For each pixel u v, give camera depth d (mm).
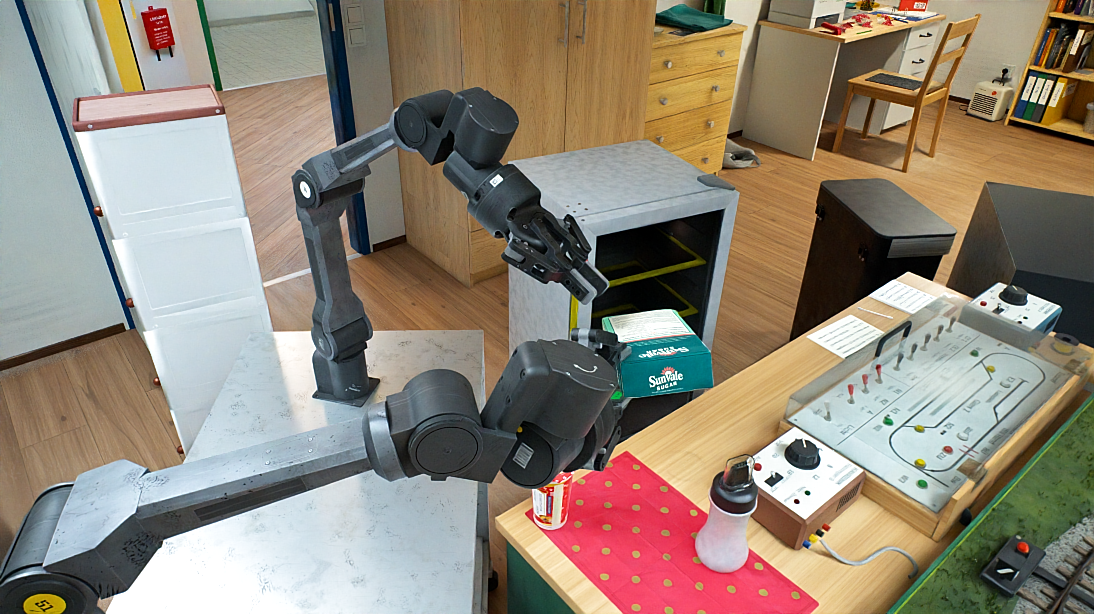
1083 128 4913
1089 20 4585
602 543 1019
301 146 4542
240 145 4537
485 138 759
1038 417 1133
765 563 997
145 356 2683
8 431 2334
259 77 5829
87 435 2325
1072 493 1051
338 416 1225
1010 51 5235
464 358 1369
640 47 3125
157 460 2238
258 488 481
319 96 5430
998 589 899
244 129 4786
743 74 4607
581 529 1039
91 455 2251
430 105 815
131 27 4801
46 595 459
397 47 2938
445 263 3238
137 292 1540
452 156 804
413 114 816
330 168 982
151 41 4932
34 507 503
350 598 932
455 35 2586
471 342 1413
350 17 2837
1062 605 875
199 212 1518
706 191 1947
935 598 899
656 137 3668
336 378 1233
